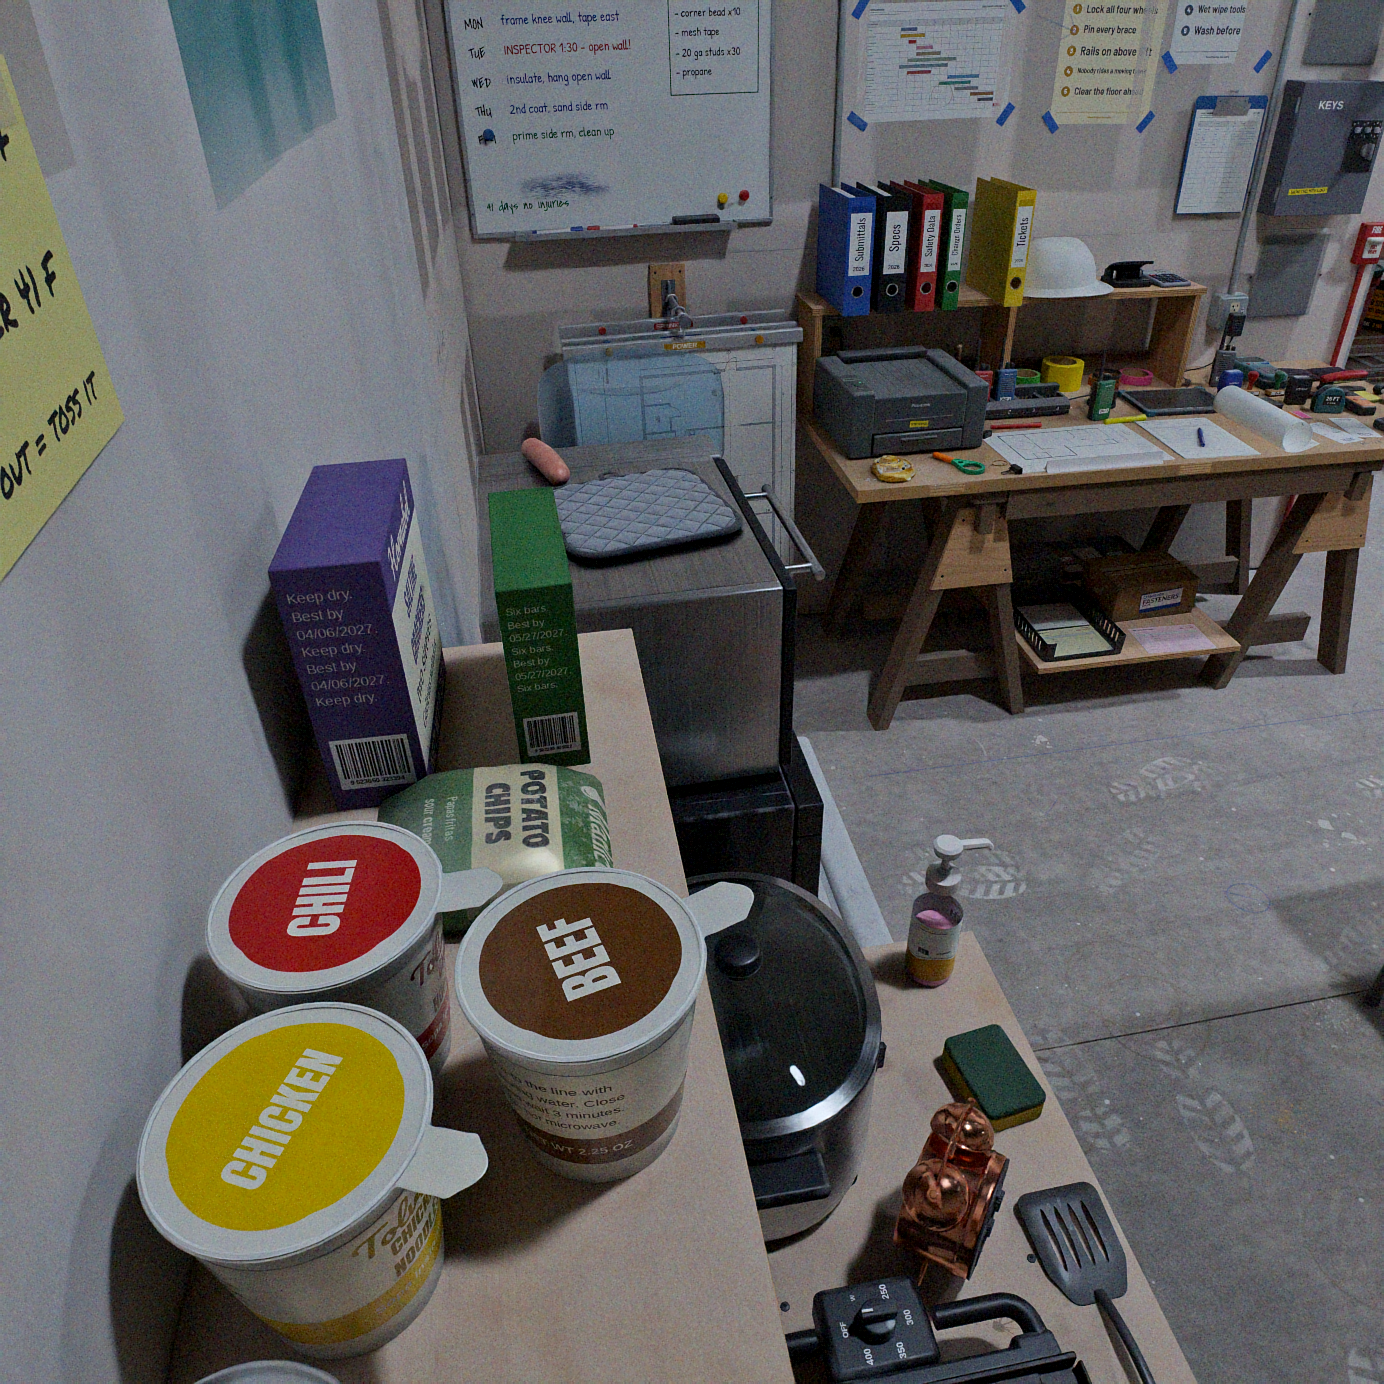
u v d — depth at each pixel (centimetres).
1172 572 312.5
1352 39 277.0
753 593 95.8
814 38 258.2
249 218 67.1
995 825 266.0
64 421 37.7
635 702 72.4
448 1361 37.2
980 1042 101.7
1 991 29.9
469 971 39.6
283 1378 27.3
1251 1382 155.9
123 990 37.8
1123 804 271.4
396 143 155.4
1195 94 279.9
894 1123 98.0
